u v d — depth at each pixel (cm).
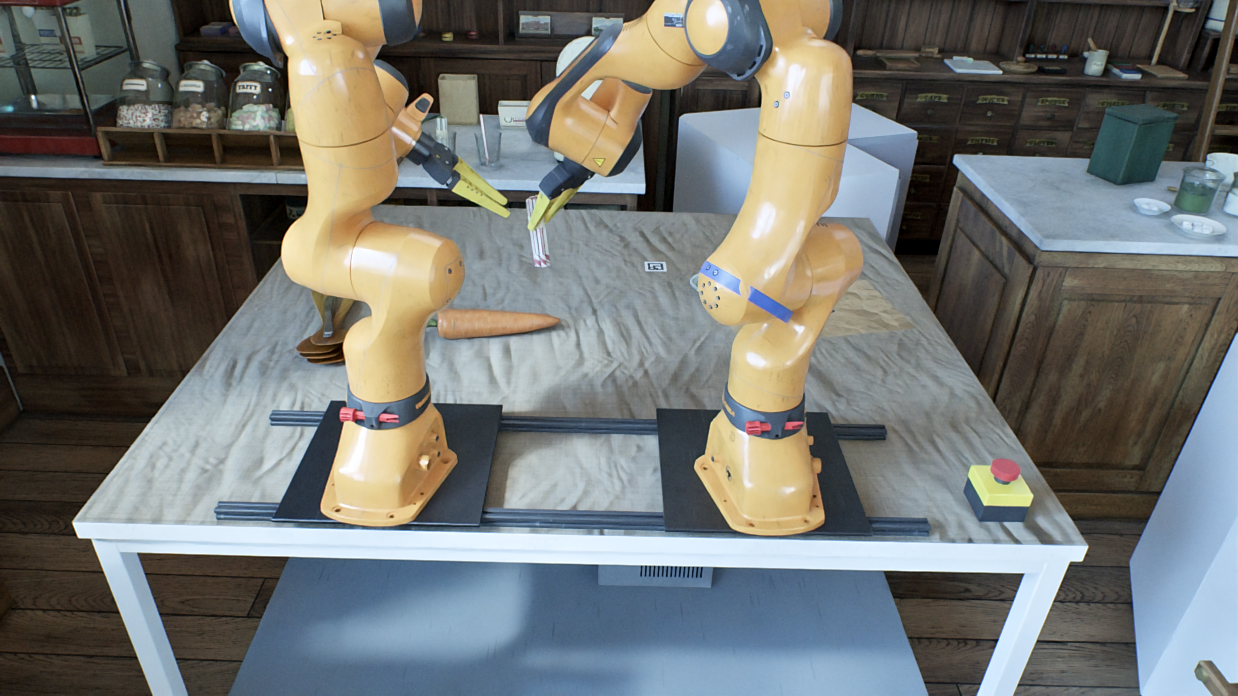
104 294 265.2
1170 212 227.0
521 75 387.7
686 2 106.7
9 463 266.6
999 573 236.5
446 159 153.0
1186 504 194.8
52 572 228.2
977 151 389.4
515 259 199.0
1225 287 216.5
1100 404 236.0
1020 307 221.9
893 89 375.7
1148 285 216.6
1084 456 245.4
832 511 122.7
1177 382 232.7
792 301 109.7
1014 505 123.6
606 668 179.3
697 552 122.5
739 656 182.8
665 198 433.4
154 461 132.7
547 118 129.8
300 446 136.8
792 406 120.3
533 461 135.0
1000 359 230.1
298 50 94.5
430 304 109.6
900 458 137.9
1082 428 240.3
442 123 240.6
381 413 118.5
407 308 110.1
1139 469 248.5
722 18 95.6
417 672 177.3
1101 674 208.0
